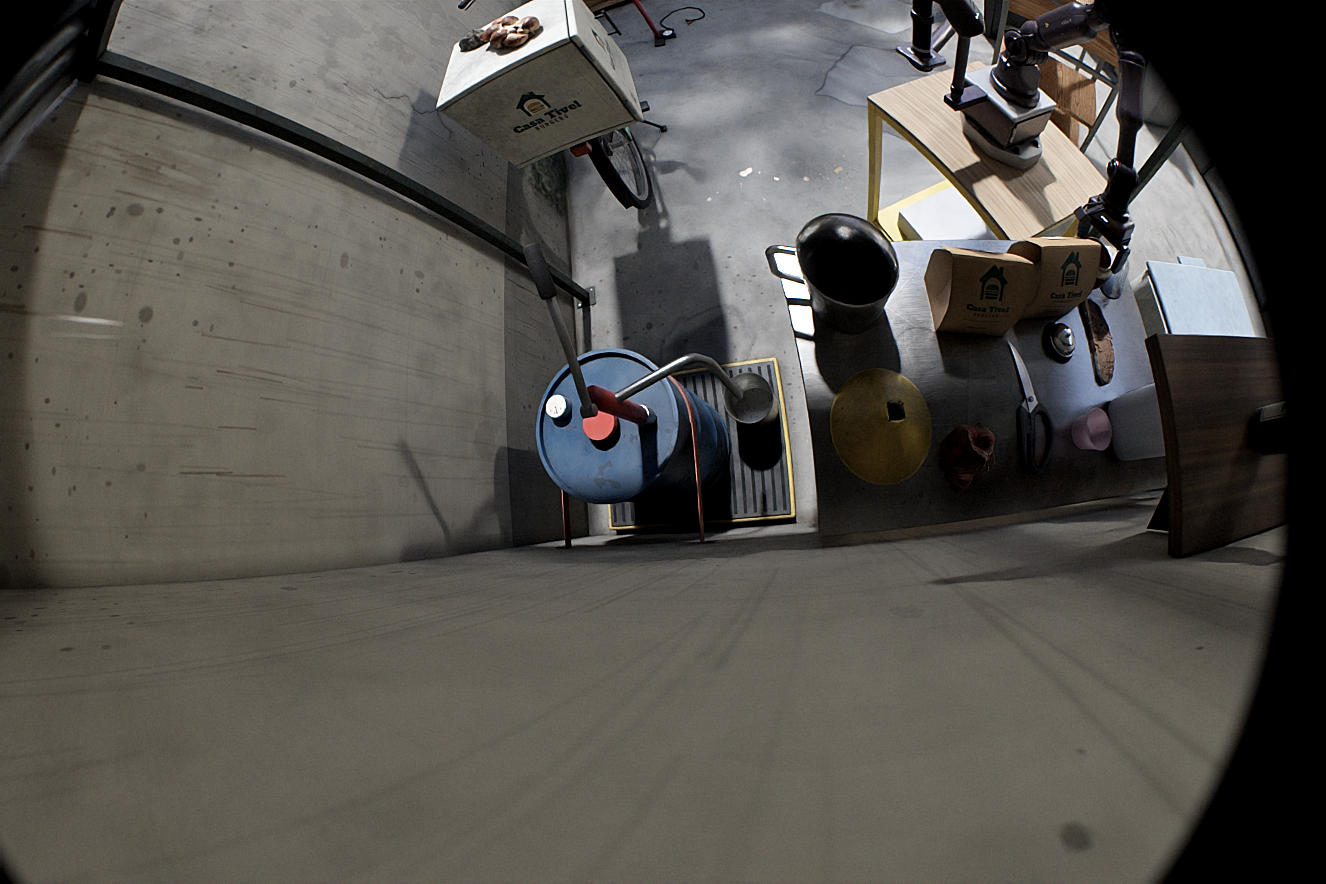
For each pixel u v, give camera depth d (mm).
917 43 228
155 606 328
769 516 1468
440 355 1212
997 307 435
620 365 1096
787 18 1303
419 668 266
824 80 1286
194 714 133
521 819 110
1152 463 301
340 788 113
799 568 550
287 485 777
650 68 1755
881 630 243
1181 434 98
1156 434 233
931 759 93
